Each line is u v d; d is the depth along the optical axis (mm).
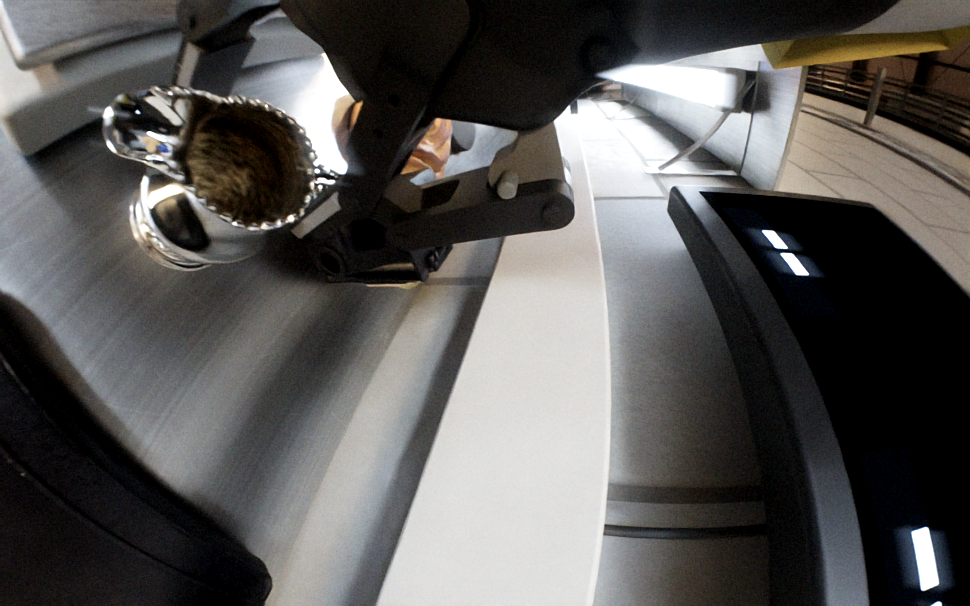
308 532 152
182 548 62
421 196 88
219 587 69
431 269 176
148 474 69
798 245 129
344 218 88
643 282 258
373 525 154
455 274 348
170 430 86
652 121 753
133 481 54
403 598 85
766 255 133
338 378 209
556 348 171
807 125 589
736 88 279
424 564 96
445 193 90
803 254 123
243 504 116
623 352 210
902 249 84
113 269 65
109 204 60
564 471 117
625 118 834
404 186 84
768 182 285
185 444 92
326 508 167
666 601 83
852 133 493
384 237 151
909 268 73
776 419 79
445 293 324
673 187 226
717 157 432
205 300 112
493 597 81
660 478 135
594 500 103
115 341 66
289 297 167
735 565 81
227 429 118
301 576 126
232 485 112
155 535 53
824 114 743
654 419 164
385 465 188
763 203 173
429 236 82
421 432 204
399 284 177
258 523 121
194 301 106
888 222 105
